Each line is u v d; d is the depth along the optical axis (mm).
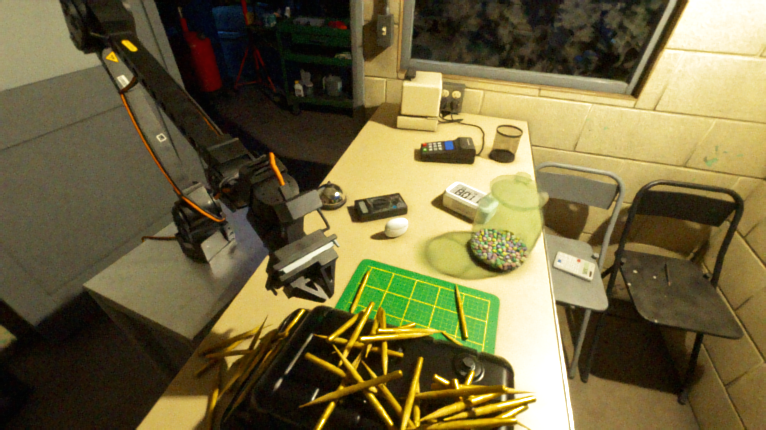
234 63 4837
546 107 1313
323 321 499
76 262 1506
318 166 2766
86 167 1448
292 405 392
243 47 5521
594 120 1298
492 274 722
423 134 1229
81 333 1565
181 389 520
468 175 1024
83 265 1537
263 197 421
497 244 778
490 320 631
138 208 1715
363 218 828
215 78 3575
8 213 1247
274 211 430
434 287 686
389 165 1053
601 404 1402
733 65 1090
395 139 1191
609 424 1345
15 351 1483
